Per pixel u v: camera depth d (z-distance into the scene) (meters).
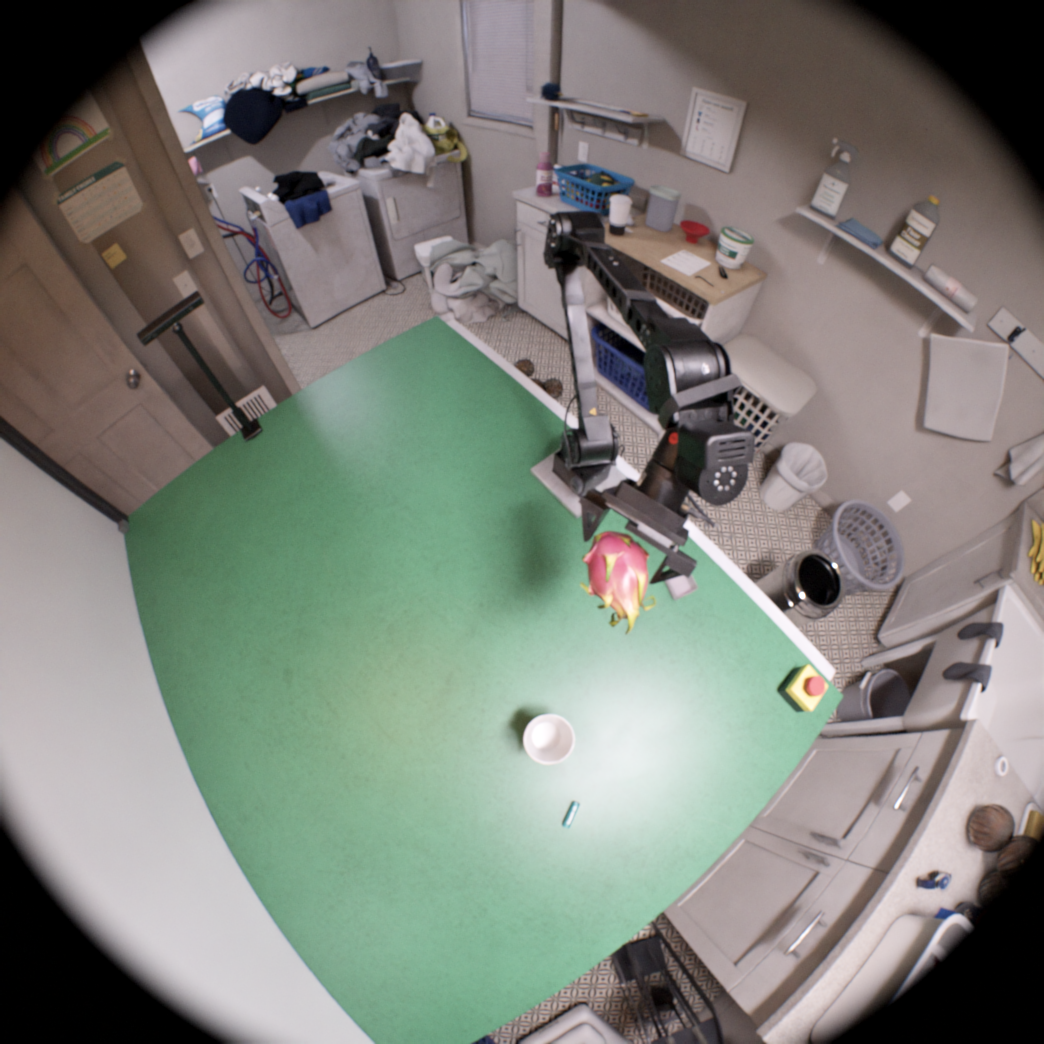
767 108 0.976
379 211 2.403
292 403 1.077
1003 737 0.774
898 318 1.117
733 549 1.845
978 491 1.130
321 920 0.495
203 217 1.096
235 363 1.671
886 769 0.830
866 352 1.315
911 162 0.730
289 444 1.005
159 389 1.324
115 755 0.449
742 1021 0.706
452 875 0.561
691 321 1.519
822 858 0.705
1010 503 1.010
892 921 0.426
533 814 0.619
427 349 1.168
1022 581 0.790
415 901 0.532
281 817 0.590
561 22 1.204
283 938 0.460
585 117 1.564
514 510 0.909
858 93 0.701
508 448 0.989
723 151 1.233
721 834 0.584
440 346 1.174
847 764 1.016
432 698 0.719
